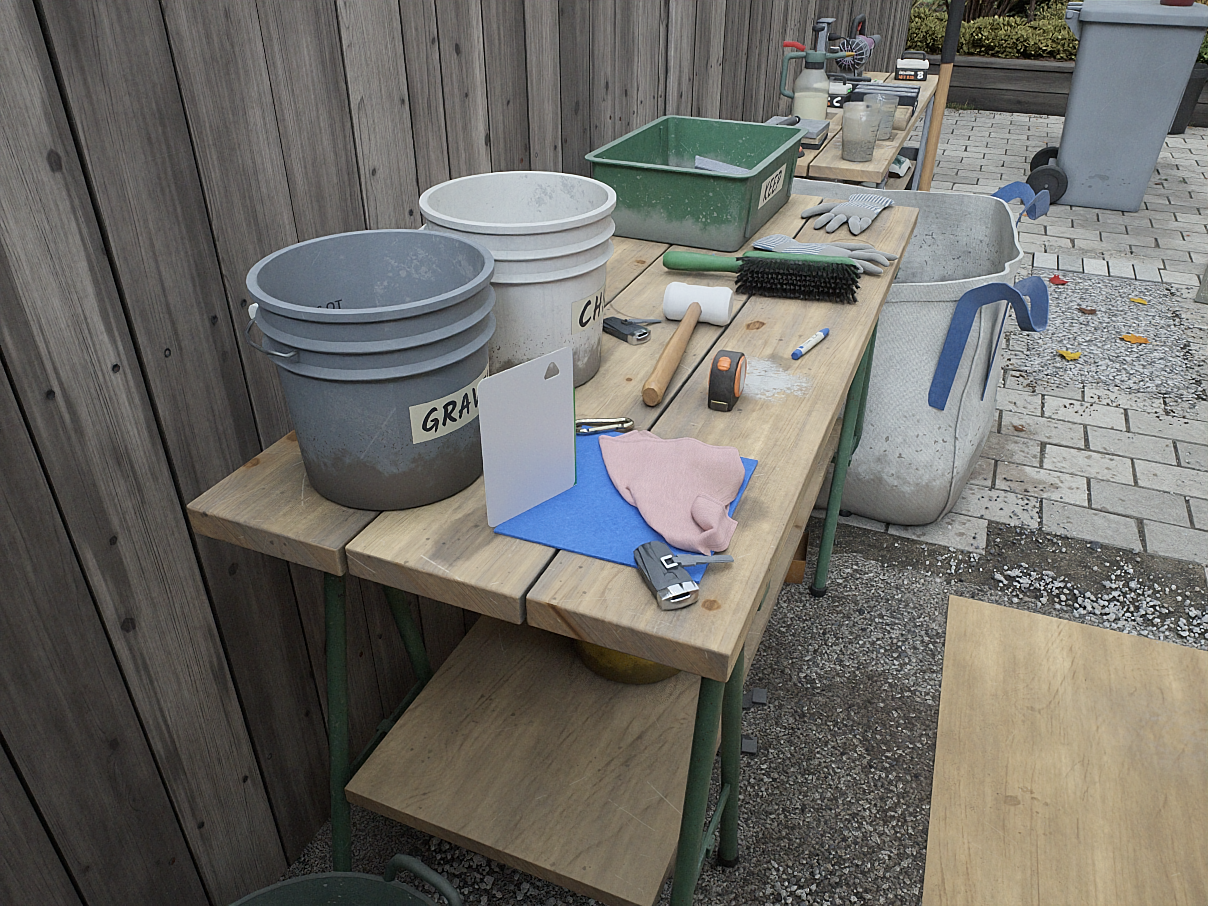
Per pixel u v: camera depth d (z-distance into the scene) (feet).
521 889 4.810
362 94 4.033
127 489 3.286
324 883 3.816
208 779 4.015
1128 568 7.094
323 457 3.157
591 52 6.118
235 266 3.547
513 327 3.759
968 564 7.188
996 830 5.097
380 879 3.797
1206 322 11.210
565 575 2.933
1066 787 5.341
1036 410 9.309
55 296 2.871
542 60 5.504
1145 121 14.376
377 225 4.327
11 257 2.712
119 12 2.870
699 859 3.983
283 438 3.678
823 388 4.041
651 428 3.798
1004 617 6.605
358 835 5.111
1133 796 5.285
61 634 3.146
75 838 3.387
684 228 5.601
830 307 4.836
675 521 3.104
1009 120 21.354
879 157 9.755
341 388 2.945
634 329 4.473
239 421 3.741
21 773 3.114
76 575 3.153
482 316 3.058
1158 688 6.007
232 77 3.342
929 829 5.105
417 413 3.040
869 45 13.228
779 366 4.231
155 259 3.190
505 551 3.041
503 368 3.876
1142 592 6.891
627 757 4.344
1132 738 5.650
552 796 4.156
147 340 3.227
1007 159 18.212
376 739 4.560
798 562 6.845
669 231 5.655
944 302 6.535
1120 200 15.105
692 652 2.680
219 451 3.669
